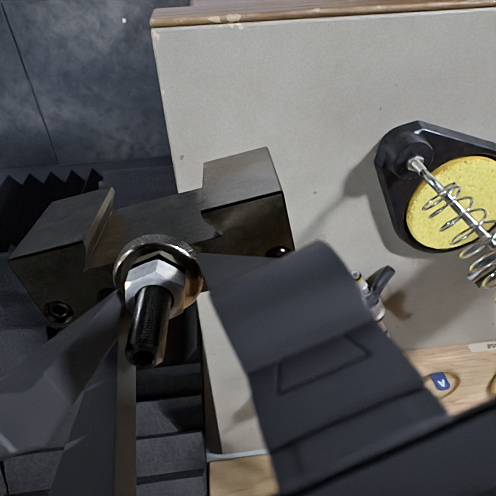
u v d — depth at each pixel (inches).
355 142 10.27
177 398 20.69
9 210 35.03
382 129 10.14
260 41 8.58
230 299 2.30
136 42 37.27
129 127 42.01
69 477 3.66
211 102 9.24
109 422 3.89
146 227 5.85
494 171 10.72
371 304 13.13
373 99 9.64
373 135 10.21
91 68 38.17
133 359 4.09
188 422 20.86
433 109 9.97
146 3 35.49
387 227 12.10
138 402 21.10
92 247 5.50
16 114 39.92
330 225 11.81
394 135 10.01
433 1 8.57
